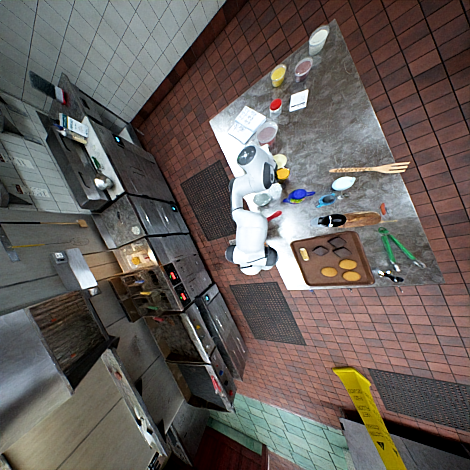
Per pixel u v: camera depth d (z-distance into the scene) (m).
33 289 1.107
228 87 1.510
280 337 2.003
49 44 1.224
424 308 1.264
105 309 1.438
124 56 1.410
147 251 1.417
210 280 2.102
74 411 1.048
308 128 0.655
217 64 1.502
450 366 1.282
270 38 1.267
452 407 1.348
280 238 0.834
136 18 1.209
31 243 1.191
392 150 1.115
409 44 0.964
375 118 0.558
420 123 1.025
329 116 0.614
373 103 1.098
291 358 2.009
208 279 2.068
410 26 0.945
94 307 1.372
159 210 1.691
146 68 1.541
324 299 1.615
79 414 1.061
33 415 0.662
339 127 0.609
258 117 0.718
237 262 0.478
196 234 2.212
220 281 2.234
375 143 0.575
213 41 1.469
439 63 0.933
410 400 1.483
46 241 1.270
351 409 1.803
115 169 1.368
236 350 1.905
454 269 1.127
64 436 0.975
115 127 2.095
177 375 1.676
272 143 0.728
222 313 1.967
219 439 3.015
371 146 0.582
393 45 0.993
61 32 1.181
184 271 1.697
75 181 1.374
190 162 1.940
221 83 1.530
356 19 1.037
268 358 2.194
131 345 1.505
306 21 1.146
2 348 0.662
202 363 1.461
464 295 1.138
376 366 1.554
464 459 1.276
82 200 1.407
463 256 1.090
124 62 1.452
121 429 1.210
